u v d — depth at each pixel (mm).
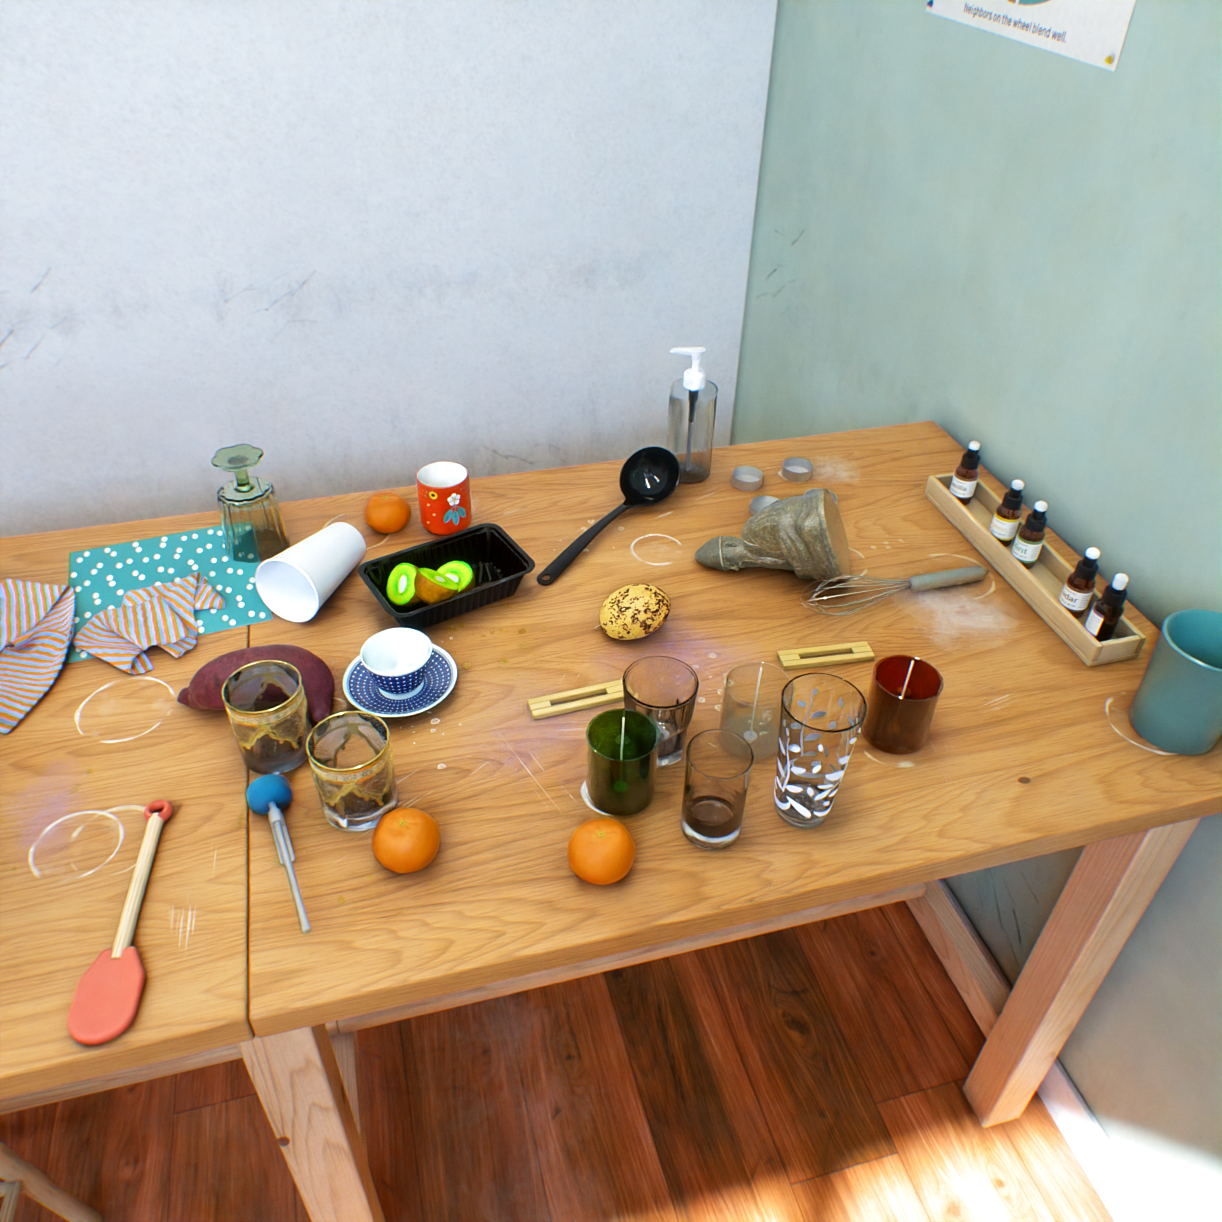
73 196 1932
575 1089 1713
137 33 1802
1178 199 1170
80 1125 1654
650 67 2063
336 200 2061
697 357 1432
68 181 1915
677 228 2288
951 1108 1698
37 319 2051
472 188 2117
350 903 947
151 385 2194
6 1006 862
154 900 946
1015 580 1335
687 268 2354
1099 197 1288
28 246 1965
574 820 1027
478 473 2546
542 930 927
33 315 2044
